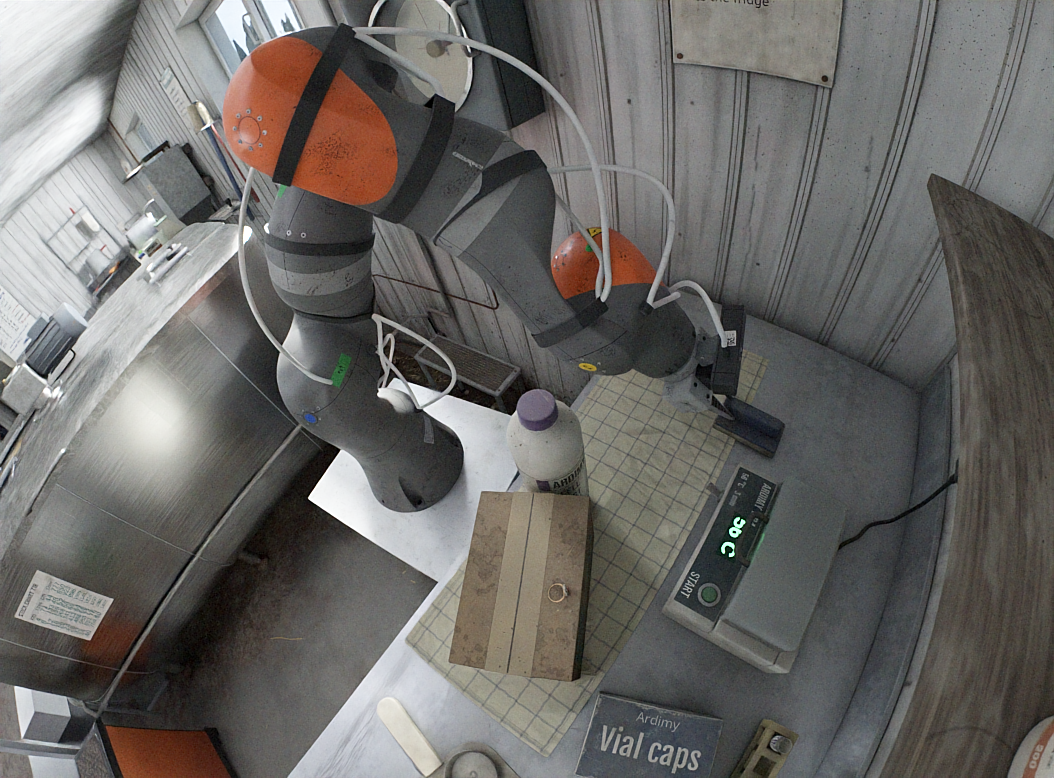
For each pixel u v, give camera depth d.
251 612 1.593
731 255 0.664
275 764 1.214
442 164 0.294
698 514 0.549
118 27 0.719
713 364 0.452
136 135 2.184
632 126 0.569
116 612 0.948
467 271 1.242
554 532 0.437
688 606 0.425
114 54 0.939
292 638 1.494
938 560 0.344
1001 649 0.089
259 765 1.215
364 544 1.659
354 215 0.393
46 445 0.724
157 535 1.031
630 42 0.438
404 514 0.873
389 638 1.429
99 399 0.747
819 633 0.425
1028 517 0.108
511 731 0.454
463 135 0.291
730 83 0.412
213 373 1.026
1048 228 0.201
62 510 0.729
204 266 0.925
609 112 0.567
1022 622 0.089
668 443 0.616
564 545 0.428
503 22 0.448
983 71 0.157
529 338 1.349
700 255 0.710
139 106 1.486
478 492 0.863
